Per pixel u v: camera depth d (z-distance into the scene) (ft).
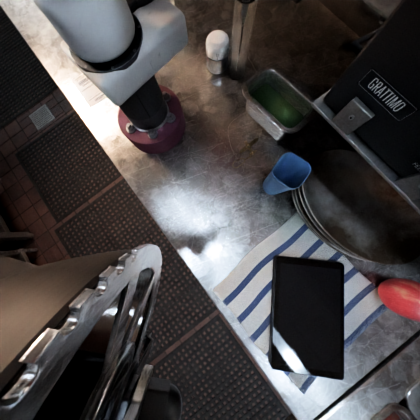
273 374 1.057
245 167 1.237
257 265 1.140
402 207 0.992
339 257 1.115
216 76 1.345
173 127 1.144
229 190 1.222
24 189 4.628
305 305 1.038
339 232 0.996
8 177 4.704
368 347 1.044
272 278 1.106
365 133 0.565
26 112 4.936
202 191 1.233
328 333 1.011
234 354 3.784
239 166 1.240
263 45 1.355
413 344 1.033
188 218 1.214
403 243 0.968
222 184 1.231
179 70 1.373
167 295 4.030
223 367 3.761
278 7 1.391
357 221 0.998
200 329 3.899
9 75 5.133
